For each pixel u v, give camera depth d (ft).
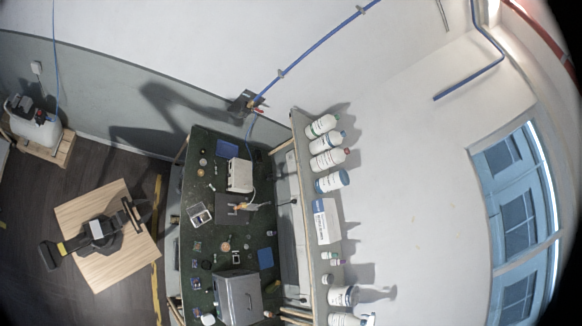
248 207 3.327
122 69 2.181
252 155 4.650
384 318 1.765
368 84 3.117
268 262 3.585
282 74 2.716
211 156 3.818
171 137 4.276
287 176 4.600
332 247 2.669
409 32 1.932
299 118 3.563
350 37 2.213
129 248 2.065
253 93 3.243
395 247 2.194
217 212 3.350
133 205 1.698
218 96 3.229
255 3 1.742
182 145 4.275
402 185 2.416
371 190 2.839
